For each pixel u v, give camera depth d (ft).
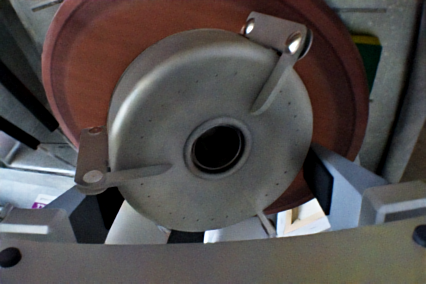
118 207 0.412
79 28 0.517
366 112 0.462
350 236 0.174
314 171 0.364
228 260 0.179
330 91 0.459
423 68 0.853
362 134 0.498
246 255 0.180
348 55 0.401
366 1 0.860
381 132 1.239
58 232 0.257
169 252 0.195
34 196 2.822
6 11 2.572
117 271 0.183
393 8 0.834
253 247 0.186
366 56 0.932
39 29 1.404
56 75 0.628
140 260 0.191
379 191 0.217
